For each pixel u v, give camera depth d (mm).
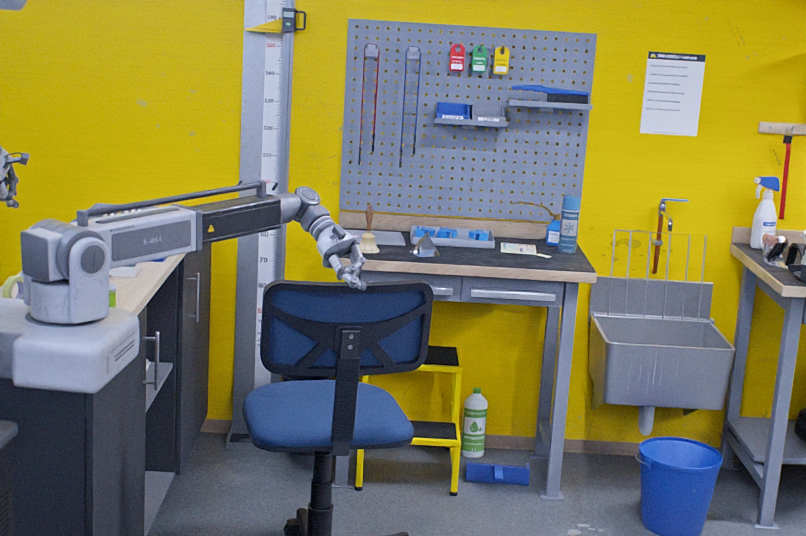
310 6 4355
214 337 4639
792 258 4065
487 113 4422
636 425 4728
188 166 4487
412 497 4250
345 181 4487
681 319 4538
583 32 4379
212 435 4697
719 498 4404
